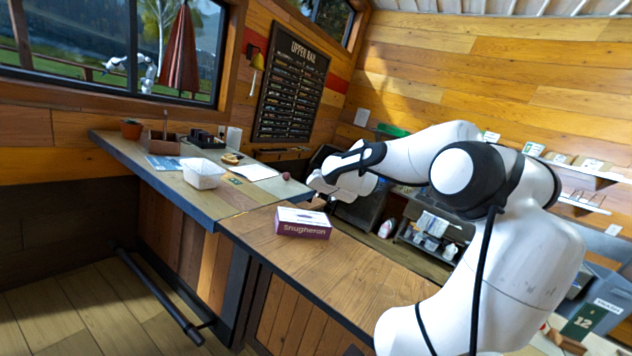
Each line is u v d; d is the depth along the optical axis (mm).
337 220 3693
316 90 3299
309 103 3264
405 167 514
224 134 2353
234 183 1373
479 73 3106
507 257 317
